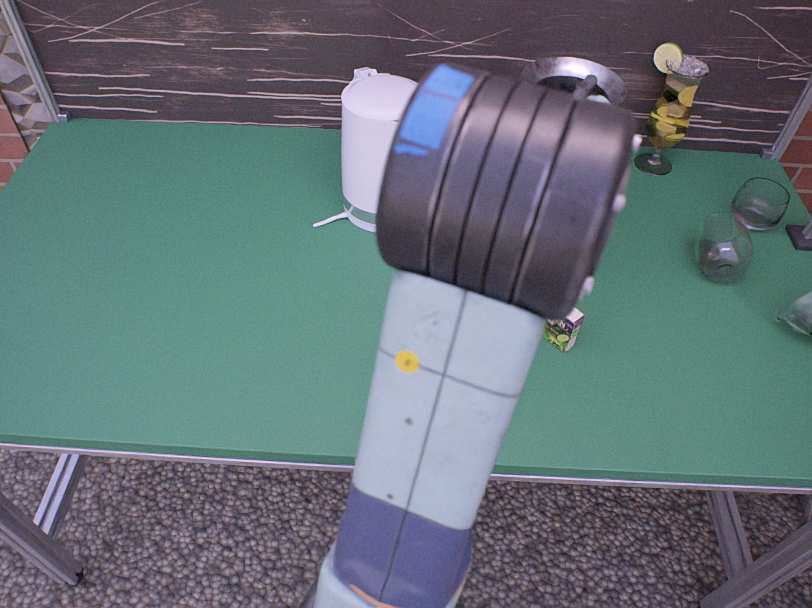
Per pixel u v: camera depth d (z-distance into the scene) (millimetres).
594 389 903
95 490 1571
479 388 299
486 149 246
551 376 916
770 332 983
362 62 1193
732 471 823
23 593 1401
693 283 1049
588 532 1541
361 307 991
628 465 825
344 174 1056
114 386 881
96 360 909
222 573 1450
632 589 1453
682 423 870
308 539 1510
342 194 1112
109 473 1603
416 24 1132
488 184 245
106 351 920
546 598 1436
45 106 1272
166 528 1515
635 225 1141
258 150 1255
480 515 1563
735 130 1265
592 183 237
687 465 827
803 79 1171
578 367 928
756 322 996
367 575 381
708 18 1095
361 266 1050
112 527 1511
